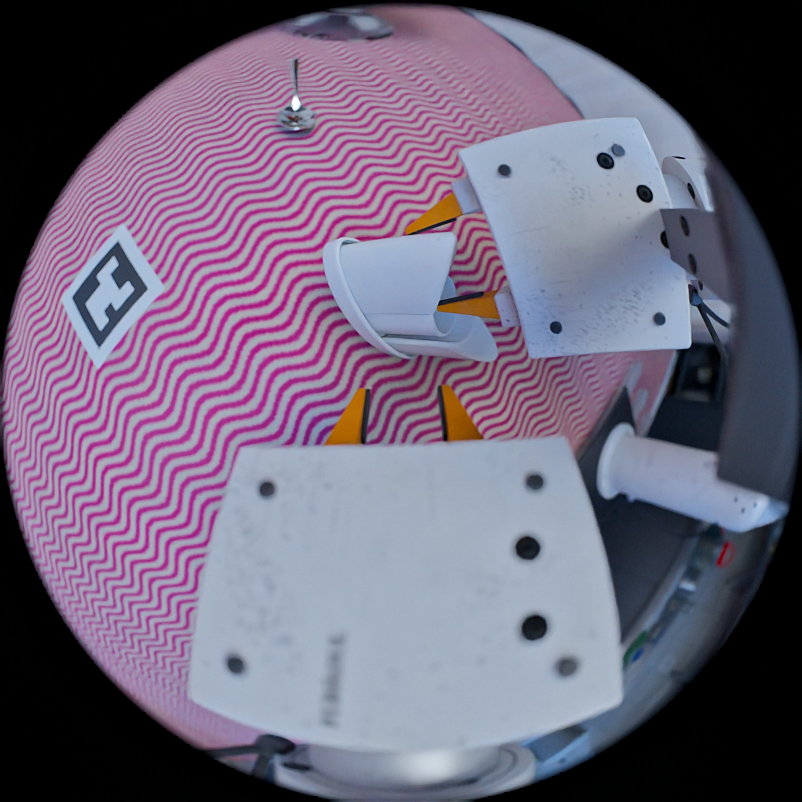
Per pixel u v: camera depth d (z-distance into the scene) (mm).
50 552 140
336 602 63
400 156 269
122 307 185
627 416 451
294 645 54
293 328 255
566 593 59
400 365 299
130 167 149
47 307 136
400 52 235
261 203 225
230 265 224
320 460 93
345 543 74
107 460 191
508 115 320
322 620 59
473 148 102
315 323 262
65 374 161
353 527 77
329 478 88
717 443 968
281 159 222
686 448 321
